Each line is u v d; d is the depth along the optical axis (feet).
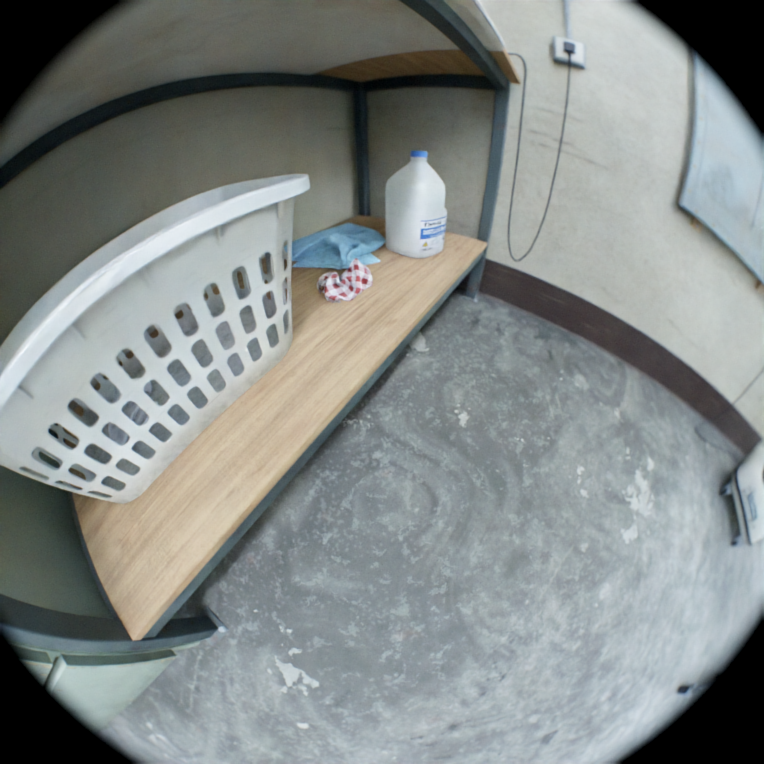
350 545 1.457
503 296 3.124
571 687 0.495
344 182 2.873
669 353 1.882
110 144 0.627
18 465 0.223
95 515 0.692
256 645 0.937
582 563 1.175
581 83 0.789
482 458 1.830
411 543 1.458
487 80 1.227
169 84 0.575
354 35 0.652
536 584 1.161
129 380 0.620
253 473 0.961
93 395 0.499
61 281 0.672
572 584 1.091
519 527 1.455
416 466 1.818
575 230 2.008
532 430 1.956
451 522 1.535
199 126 1.132
